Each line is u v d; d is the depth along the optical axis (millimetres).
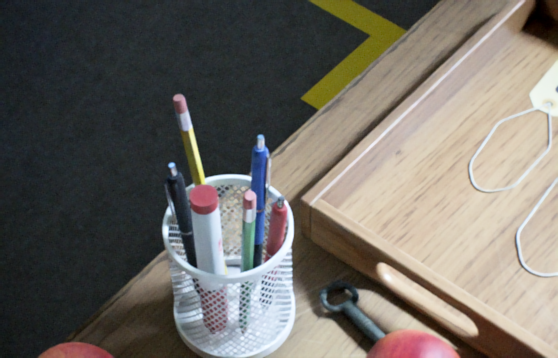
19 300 1995
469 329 872
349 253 903
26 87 2286
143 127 2220
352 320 879
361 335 877
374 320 885
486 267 904
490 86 1015
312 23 2377
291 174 969
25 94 2275
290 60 2317
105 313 892
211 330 869
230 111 2241
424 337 798
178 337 879
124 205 2112
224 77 2293
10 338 1951
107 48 2345
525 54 1037
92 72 2307
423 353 786
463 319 877
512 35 1044
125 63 2320
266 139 2198
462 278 899
